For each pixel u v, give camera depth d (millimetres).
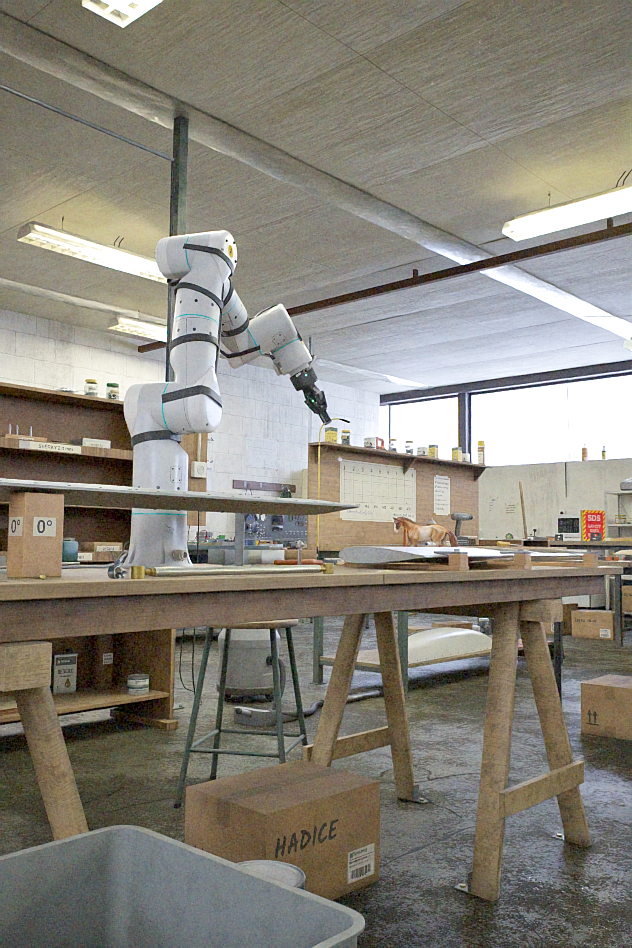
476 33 3852
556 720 2404
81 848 1025
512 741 3735
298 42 3943
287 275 7366
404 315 8605
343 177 5395
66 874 1007
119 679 4215
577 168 5193
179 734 3793
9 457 3845
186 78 4256
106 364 9451
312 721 4106
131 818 2632
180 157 4601
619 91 4337
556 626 3864
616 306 8203
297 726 3990
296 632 8243
